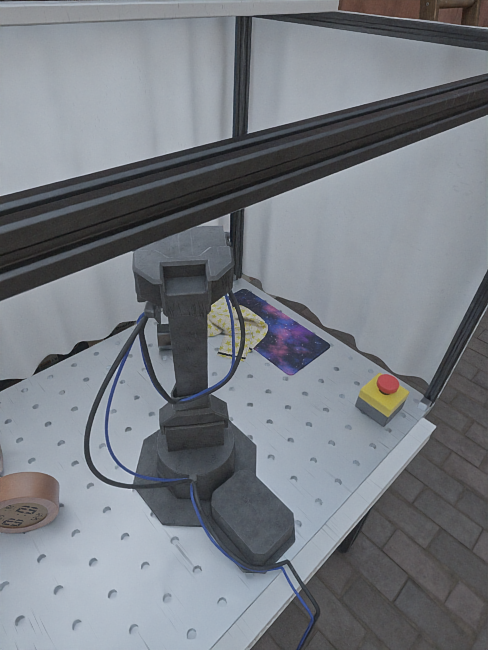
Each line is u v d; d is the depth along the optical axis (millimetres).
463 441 1630
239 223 1036
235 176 146
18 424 771
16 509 587
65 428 768
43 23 402
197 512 600
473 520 1398
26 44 587
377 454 750
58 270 117
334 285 932
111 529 635
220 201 148
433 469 1533
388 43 636
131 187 122
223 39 799
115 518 648
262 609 565
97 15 429
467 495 1461
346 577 1252
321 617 1171
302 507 671
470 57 570
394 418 811
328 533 645
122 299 957
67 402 813
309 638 1136
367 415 812
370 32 612
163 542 623
